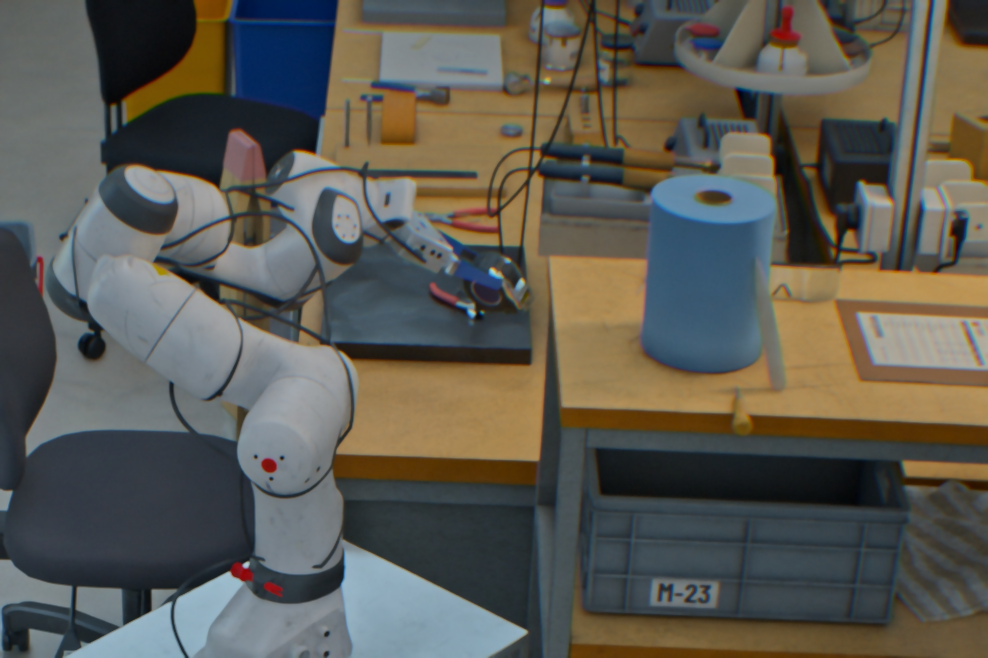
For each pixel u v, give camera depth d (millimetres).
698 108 4579
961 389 2869
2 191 6222
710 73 4328
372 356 3673
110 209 2968
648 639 3021
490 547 3587
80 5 7493
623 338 2986
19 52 7129
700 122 4192
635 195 3643
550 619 3000
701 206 2835
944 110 4589
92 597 4563
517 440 3459
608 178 3585
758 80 4277
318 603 3078
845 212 3216
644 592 3048
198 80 5917
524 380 3616
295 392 2931
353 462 3437
